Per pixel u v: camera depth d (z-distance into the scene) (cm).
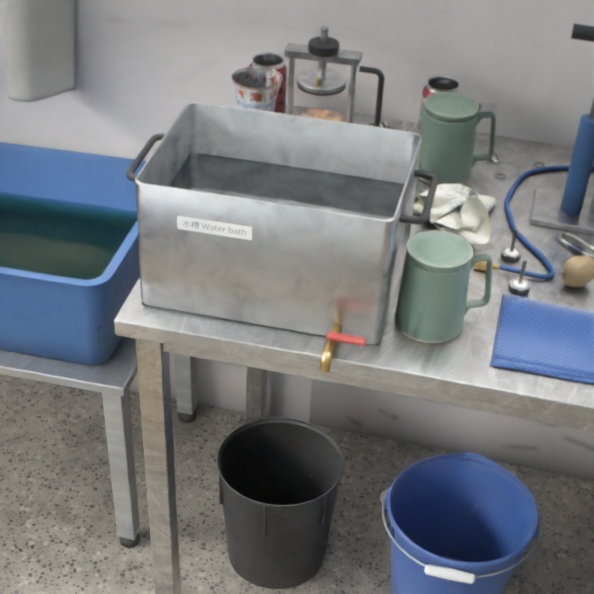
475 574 198.5
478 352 150.1
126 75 204.9
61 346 199.8
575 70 181.0
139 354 160.9
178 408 255.6
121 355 204.1
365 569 228.5
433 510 221.8
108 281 190.0
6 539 233.8
